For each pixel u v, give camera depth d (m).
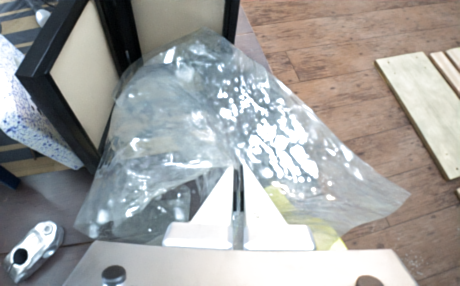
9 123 0.230
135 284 0.068
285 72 1.314
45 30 0.206
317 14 1.516
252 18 1.511
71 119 0.243
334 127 1.153
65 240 0.294
